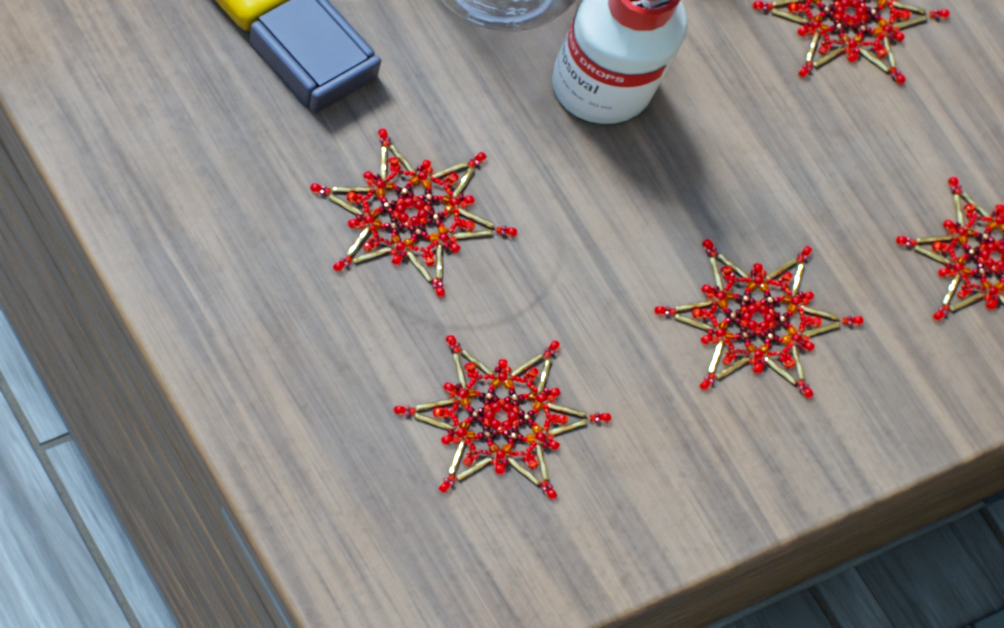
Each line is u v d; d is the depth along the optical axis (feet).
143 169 2.626
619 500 2.558
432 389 2.577
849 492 2.592
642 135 2.713
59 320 4.022
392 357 2.584
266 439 2.535
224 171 2.637
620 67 2.535
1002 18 2.823
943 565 5.487
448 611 2.493
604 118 2.685
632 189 2.688
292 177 2.644
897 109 2.764
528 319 2.618
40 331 4.541
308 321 2.587
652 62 2.526
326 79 2.626
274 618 3.205
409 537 2.516
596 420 2.577
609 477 2.566
